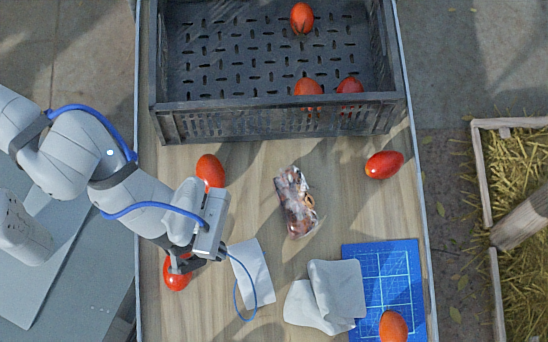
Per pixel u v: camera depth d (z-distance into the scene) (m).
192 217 0.866
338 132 1.241
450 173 1.891
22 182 1.552
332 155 1.245
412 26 2.030
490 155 1.870
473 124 1.863
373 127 1.237
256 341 1.145
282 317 1.158
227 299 1.166
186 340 1.143
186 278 1.140
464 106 1.955
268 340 1.146
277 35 1.301
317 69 1.280
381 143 1.254
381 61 1.303
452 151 1.911
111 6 2.037
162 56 1.212
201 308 1.160
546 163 1.851
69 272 1.492
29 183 1.551
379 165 1.193
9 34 2.007
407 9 2.048
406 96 1.267
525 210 1.533
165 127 1.177
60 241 1.502
